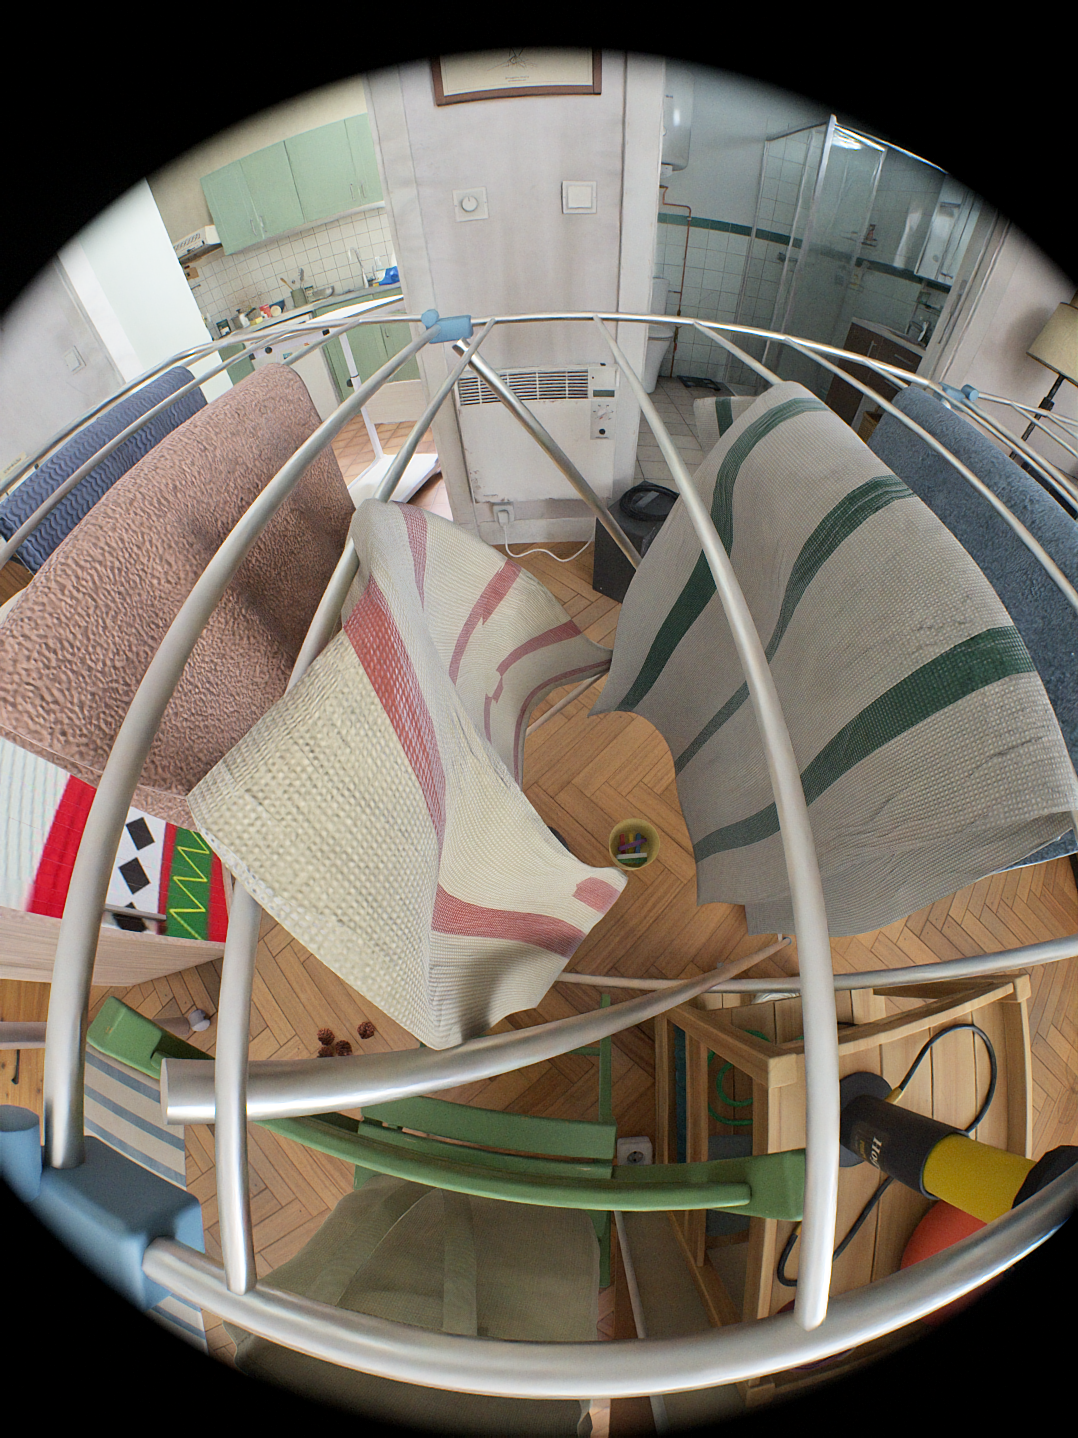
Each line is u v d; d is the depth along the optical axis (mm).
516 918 184
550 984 231
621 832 993
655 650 320
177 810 153
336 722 61
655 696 366
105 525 87
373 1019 804
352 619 65
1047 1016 625
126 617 101
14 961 377
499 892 157
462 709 119
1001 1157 109
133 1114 605
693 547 241
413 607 94
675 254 1708
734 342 2238
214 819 51
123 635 100
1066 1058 544
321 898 57
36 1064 538
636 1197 136
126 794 66
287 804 56
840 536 129
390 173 408
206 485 128
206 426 121
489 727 316
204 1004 789
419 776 77
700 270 1788
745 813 239
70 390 605
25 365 449
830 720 149
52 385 557
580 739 1113
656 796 1033
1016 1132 202
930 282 1036
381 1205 221
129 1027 149
